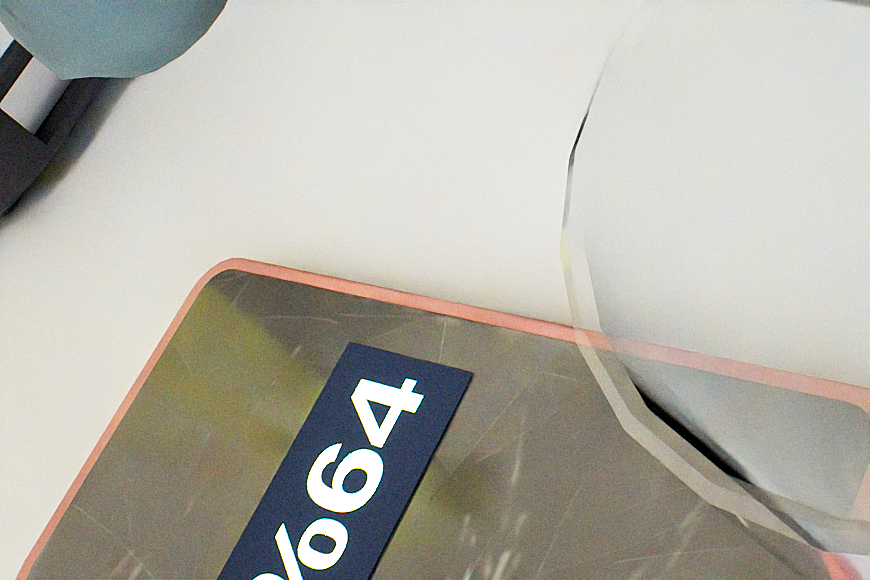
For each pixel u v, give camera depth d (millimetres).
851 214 235
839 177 241
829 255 232
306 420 255
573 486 218
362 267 288
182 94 362
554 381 232
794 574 192
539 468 223
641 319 244
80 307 330
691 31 280
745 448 207
